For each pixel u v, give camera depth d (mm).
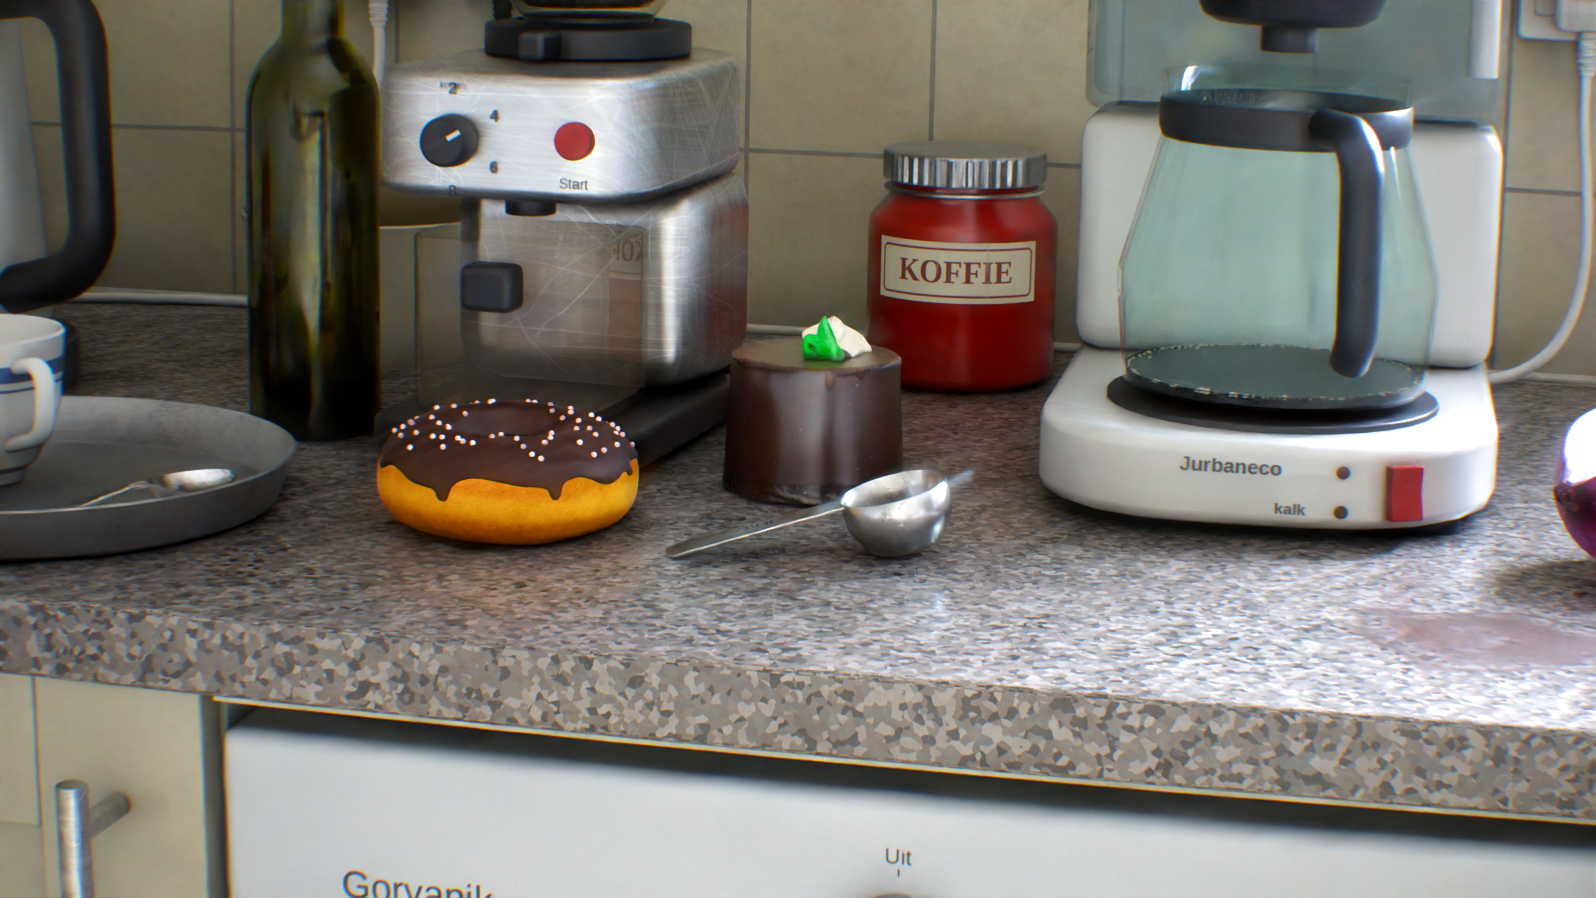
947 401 1404
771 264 1569
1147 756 934
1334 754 920
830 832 1010
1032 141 1524
